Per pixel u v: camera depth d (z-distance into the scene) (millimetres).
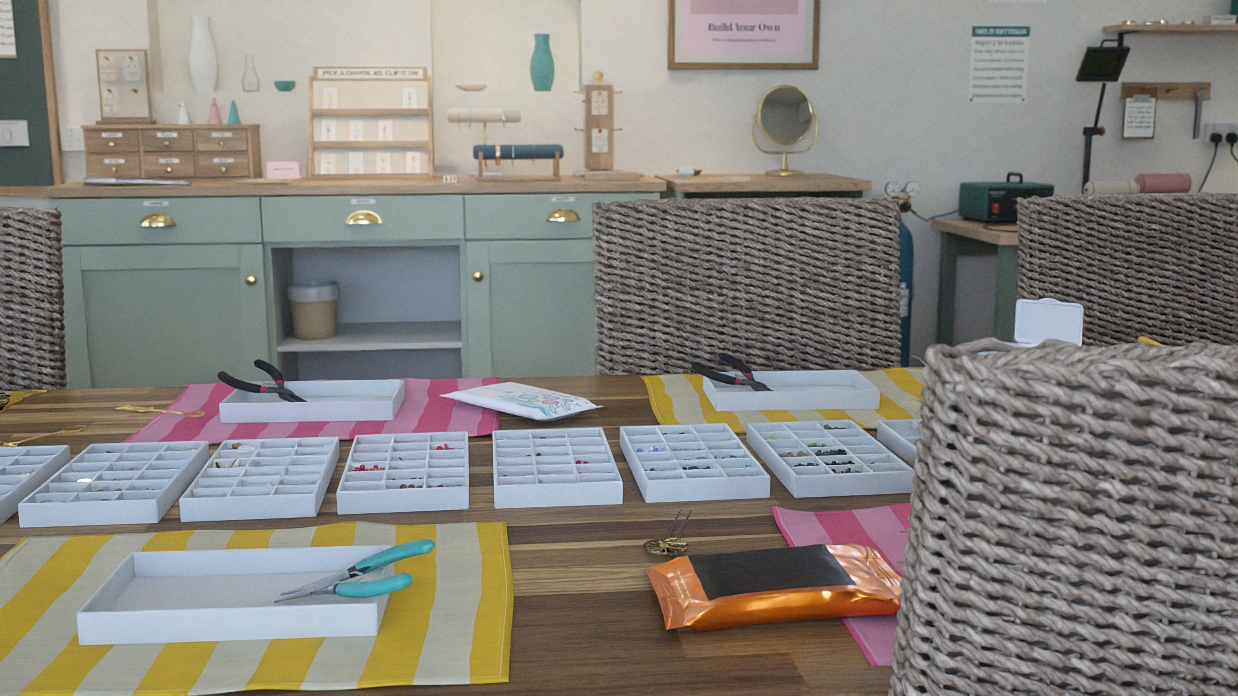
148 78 3818
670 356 1800
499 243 3669
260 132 3963
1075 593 685
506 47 4135
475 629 891
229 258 3589
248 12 4022
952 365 659
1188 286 1896
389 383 1615
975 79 4190
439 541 1075
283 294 3830
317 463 1276
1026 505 668
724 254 1807
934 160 4231
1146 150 4310
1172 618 693
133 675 819
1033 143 4259
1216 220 1901
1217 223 1898
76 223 3522
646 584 979
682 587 934
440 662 837
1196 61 4269
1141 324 1892
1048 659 699
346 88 3934
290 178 3870
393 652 855
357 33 3939
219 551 986
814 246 1816
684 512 1156
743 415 1519
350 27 3933
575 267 3716
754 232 1816
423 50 3972
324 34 3928
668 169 4134
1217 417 659
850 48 4126
